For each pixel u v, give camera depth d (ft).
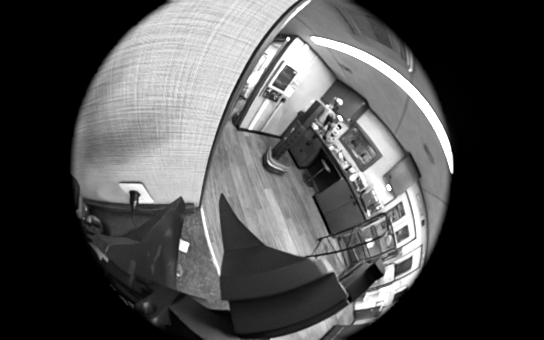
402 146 3.335
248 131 8.249
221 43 0.207
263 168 6.832
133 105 0.213
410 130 1.742
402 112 1.721
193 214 1.201
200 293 0.636
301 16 1.298
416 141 1.568
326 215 6.375
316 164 8.834
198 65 0.246
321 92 6.819
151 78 0.189
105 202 0.403
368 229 4.855
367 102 4.606
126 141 0.294
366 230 4.952
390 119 3.177
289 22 2.052
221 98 0.392
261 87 5.585
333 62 3.779
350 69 3.075
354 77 3.478
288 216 5.656
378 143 4.928
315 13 0.832
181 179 0.723
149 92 0.224
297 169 8.653
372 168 5.381
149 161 0.466
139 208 0.716
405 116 1.651
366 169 5.736
